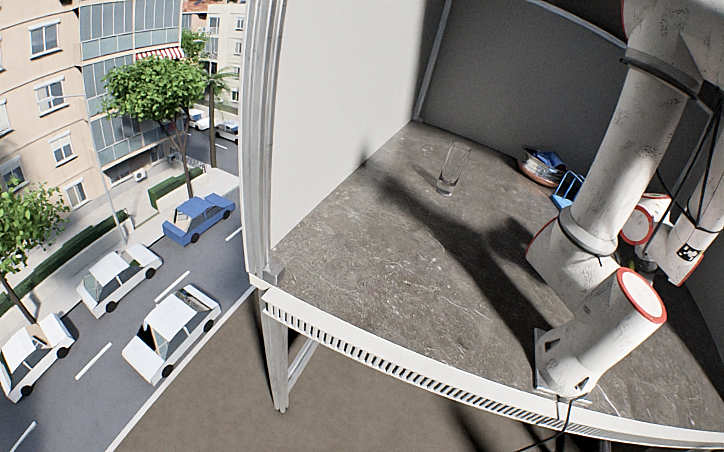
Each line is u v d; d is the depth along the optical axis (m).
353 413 1.098
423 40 1.010
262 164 0.355
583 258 0.369
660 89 0.204
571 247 0.379
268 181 0.386
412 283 0.551
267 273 0.468
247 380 1.108
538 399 0.388
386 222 0.691
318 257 0.555
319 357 1.282
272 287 0.479
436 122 1.462
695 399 0.358
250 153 0.350
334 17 0.397
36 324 6.574
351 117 0.663
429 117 1.462
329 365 1.260
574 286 0.381
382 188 0.815
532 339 0.488
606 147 0.305
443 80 1.331
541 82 1.144
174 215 13.244
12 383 4.348
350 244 0.604
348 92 0.584
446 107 1.400
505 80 1.213
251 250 0.450
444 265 0.611
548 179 1.122
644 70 0.207
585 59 0.990
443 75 1.317
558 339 0.420
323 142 0.576
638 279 0.337
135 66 9.782
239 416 0.973
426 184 0.895
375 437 1.027
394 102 0.986
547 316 0.543
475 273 0.611
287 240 0.573
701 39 0.124
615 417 0.354
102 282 8.903
